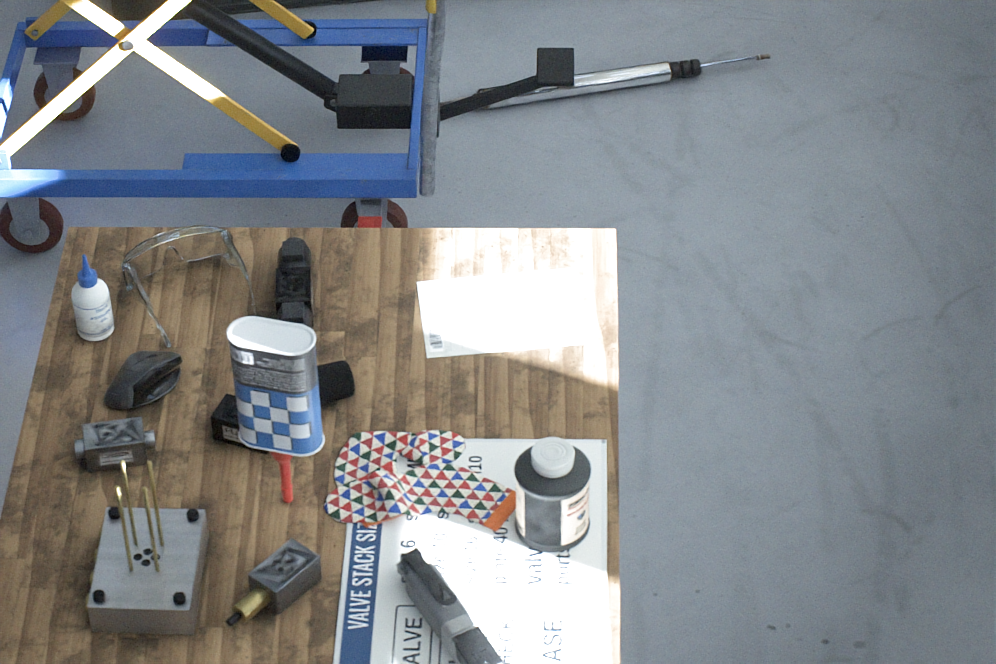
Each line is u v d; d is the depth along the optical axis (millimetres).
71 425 3139
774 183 4734
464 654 2750
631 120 4917
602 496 2971
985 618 3855
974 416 4207
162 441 3105
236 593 2900
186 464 3071
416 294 3281
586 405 3096
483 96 4663
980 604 3879
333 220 4749
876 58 5016
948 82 4937
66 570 2948
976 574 3929
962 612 3870
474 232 3368
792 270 4538
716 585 3967
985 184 4683
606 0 5238
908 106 4887
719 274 4546
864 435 4197
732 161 4795
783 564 3988
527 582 2875
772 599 3932
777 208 4677
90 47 5245
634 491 4144
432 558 2916
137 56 5207
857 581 3944
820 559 3989
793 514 4071
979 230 4582
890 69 4984
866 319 4420
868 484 4108
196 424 3124
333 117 4996
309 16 5271
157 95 5097
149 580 2866
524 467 2877
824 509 4073
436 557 2917
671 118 4912
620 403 4309
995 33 5054
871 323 4411
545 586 2868
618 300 4514
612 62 5069
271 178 4527
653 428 4255
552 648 2794
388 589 2884
